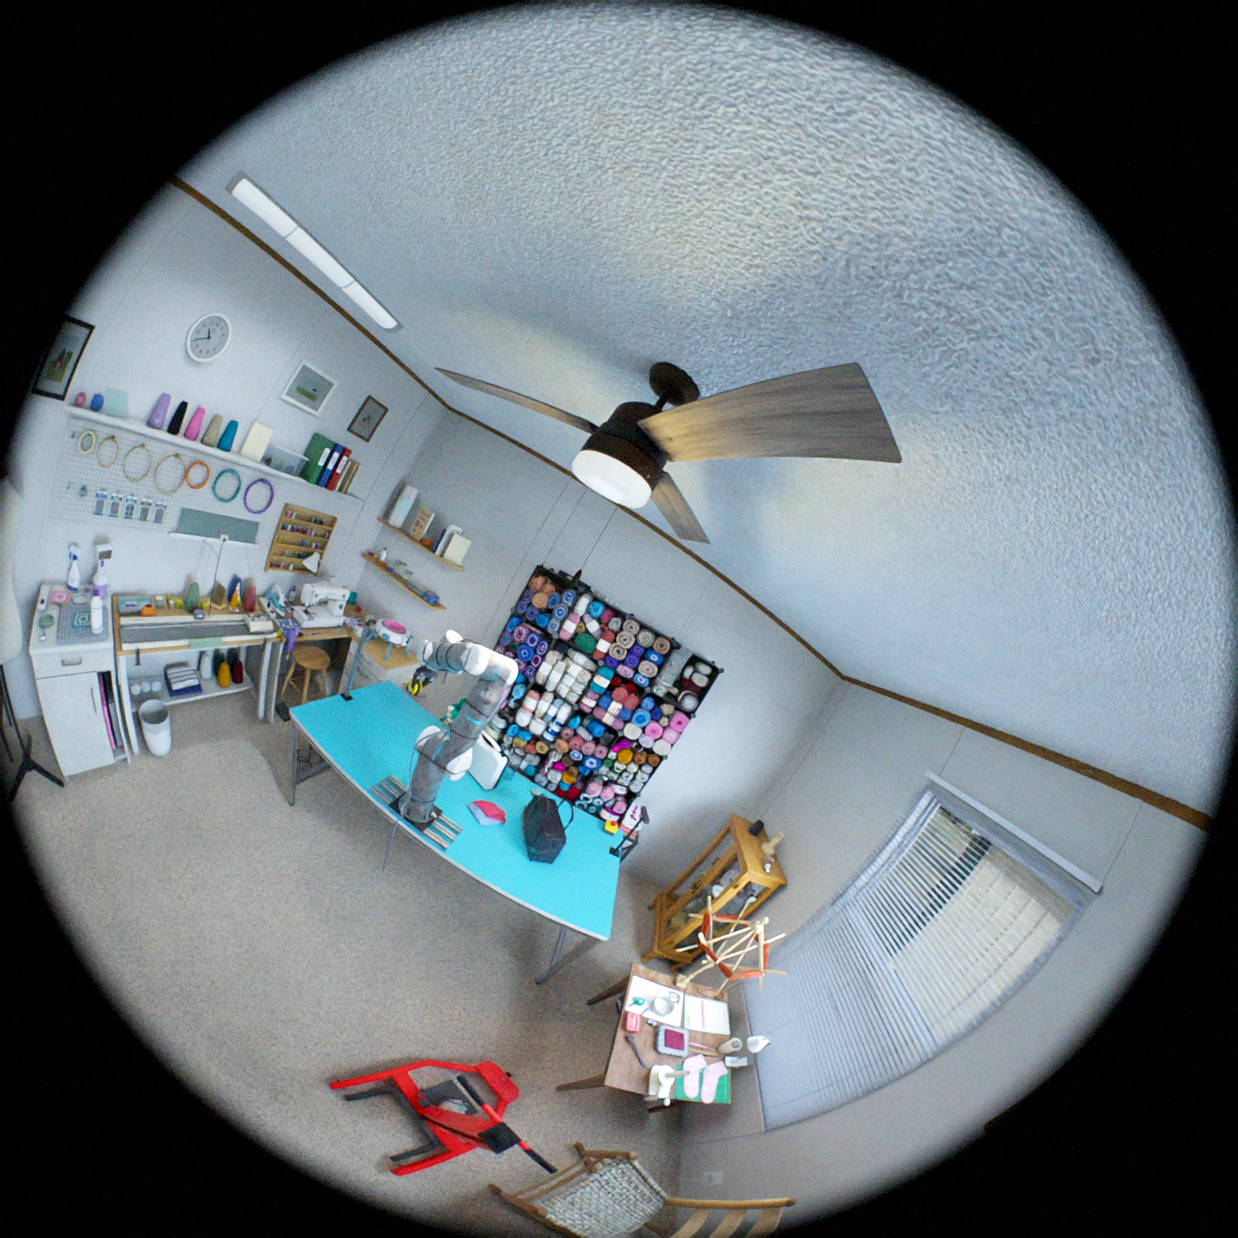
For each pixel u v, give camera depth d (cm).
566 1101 42.5
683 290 37.7
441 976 89.1
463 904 140.2
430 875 146.8
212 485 87.0
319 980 49.2
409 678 239.6
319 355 107.4
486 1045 61.9
